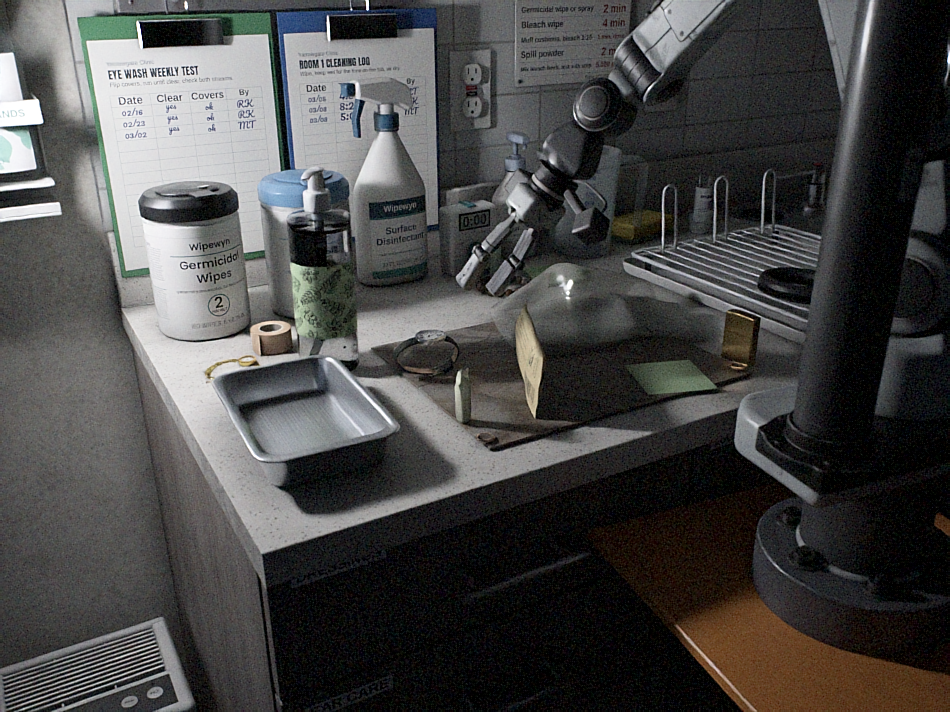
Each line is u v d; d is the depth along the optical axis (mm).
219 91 1113
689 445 861
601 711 998
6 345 1116
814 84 1659
